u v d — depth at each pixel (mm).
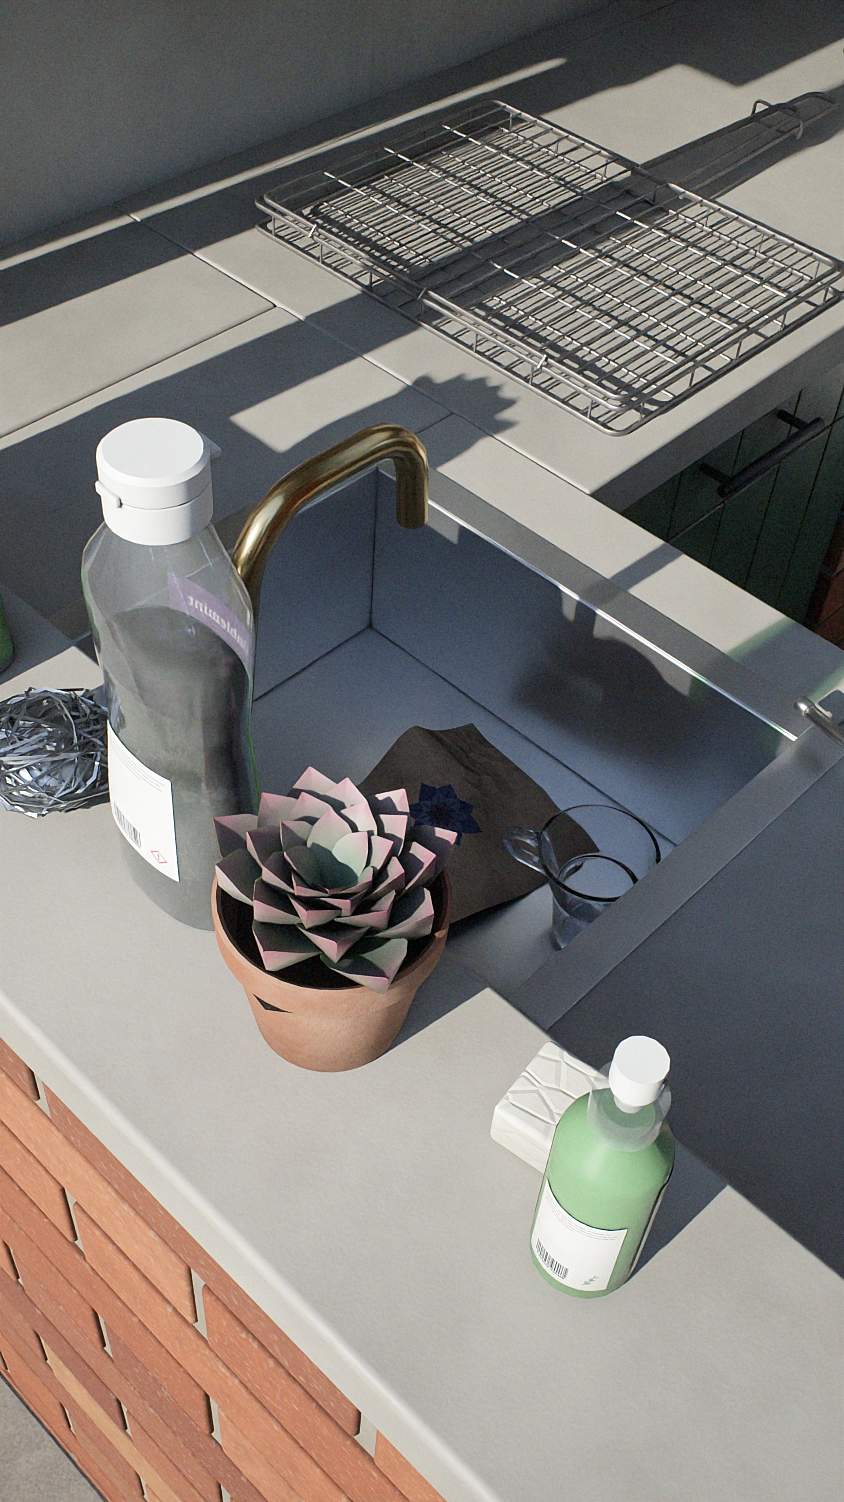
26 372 1229
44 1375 1354
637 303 1358
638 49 1726
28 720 675
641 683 1085
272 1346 715
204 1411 915
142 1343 937
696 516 1468
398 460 823
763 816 954
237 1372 795
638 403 1207
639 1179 481
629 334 1323
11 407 1196
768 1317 544
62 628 1029
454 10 1639
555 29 1750
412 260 1384
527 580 1115
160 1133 577
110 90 1368
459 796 1135
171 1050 602
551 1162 503
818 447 1607
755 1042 843
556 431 1220
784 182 1531
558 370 1279
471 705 1244
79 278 1329
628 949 878
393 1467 672
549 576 1096
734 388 1277
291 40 1493
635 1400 521
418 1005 623
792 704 1023
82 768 664
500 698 1218
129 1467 1276
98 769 667
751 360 1307
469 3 1651
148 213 1412
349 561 1220
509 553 1115
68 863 661
